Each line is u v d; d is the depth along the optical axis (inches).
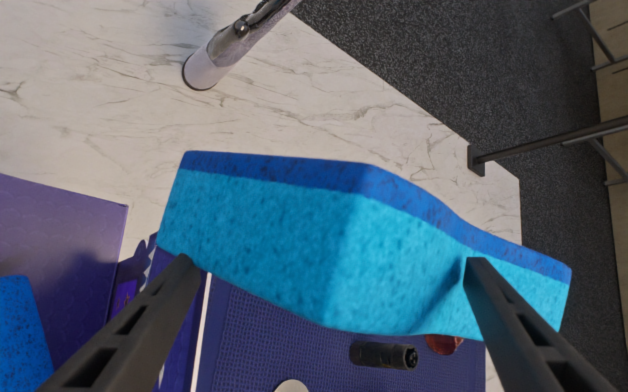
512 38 129.79
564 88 153.18
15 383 7.91
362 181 2.65
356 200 2.64
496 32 122.71
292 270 2.84
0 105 16.68
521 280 4.46
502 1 129.99
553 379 2.37
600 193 157.93
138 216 19.32
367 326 2.74
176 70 21.89
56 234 11.11
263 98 25.25
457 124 98.21
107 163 18.87
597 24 188.84
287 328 23.28
